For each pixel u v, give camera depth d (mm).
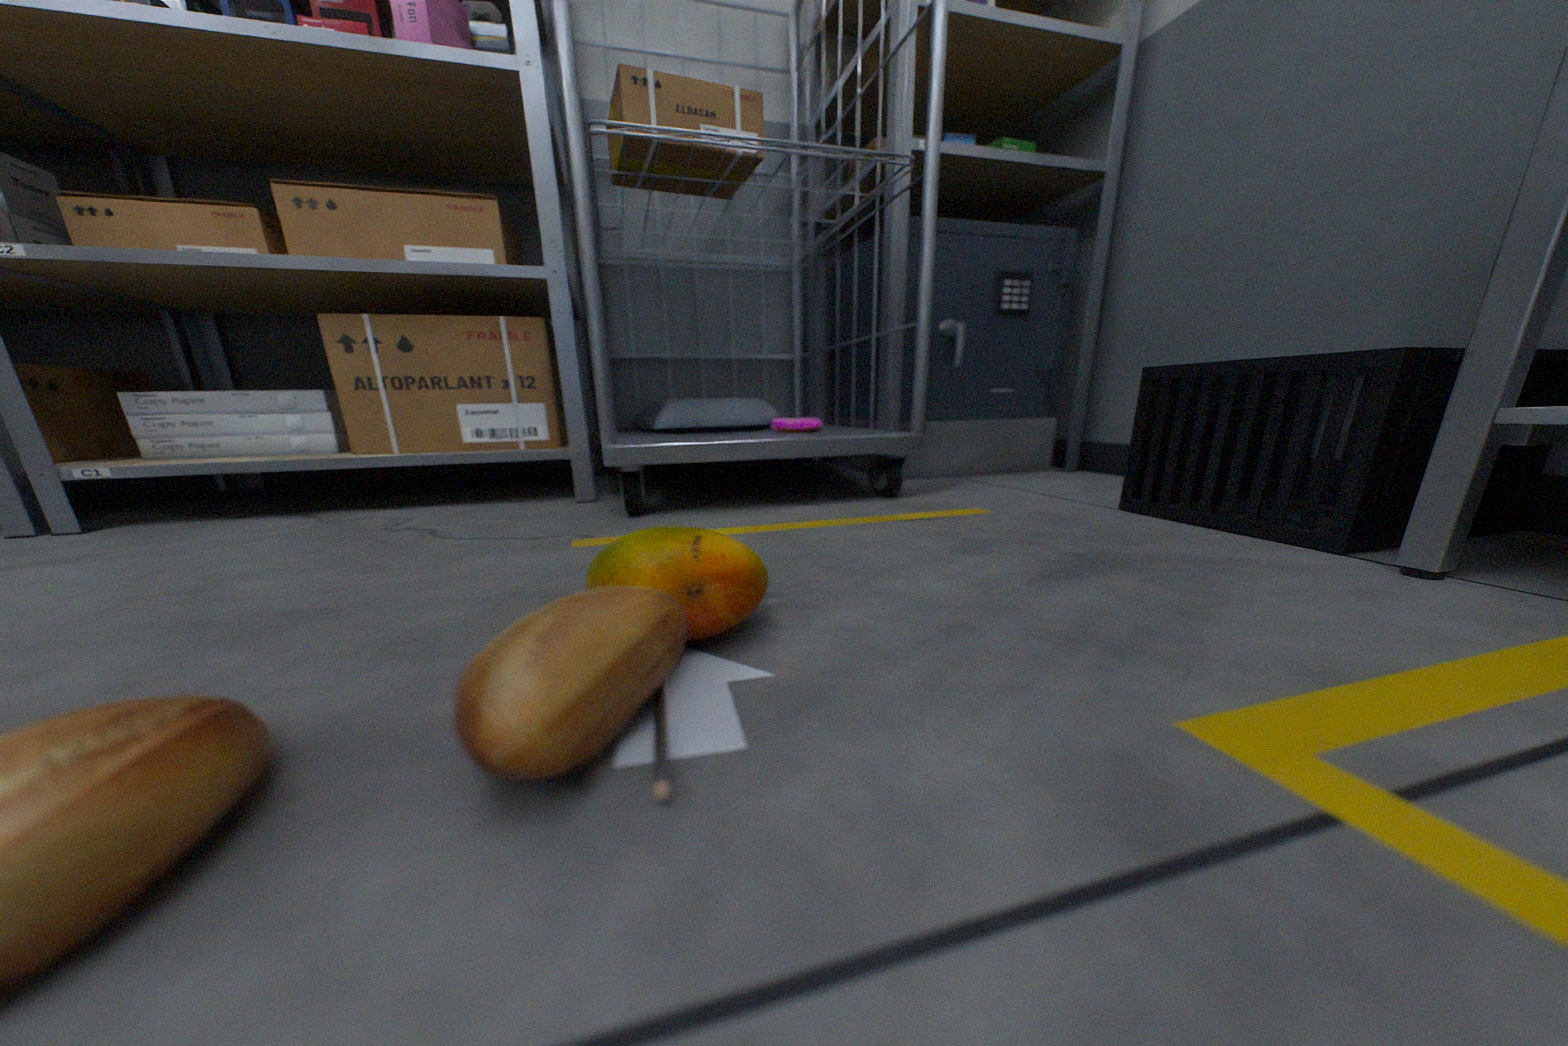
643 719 304
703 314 1427
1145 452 823
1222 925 180
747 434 1001
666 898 194
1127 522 764
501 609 478
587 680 250
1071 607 457
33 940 162
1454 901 187
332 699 334
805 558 618
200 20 712
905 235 1037
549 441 1010
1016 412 1253
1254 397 652
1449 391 559
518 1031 154
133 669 378
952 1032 151
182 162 1084
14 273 820
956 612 451
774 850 214
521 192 1248
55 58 770
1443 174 711
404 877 205
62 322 1100
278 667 377
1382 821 222
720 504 965
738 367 1489
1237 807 232
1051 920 183
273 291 964
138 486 1206
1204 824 223
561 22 643
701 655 381
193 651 405
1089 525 751
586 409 1396
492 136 1014
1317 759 260
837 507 916
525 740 216
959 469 1247
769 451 857
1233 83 929
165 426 903
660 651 303
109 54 764
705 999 161
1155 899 190
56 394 907
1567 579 501
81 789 182
